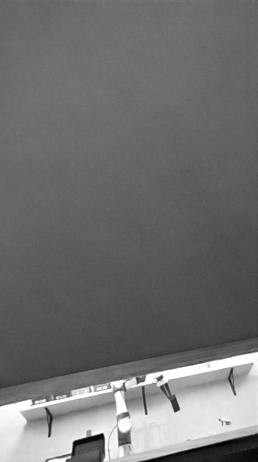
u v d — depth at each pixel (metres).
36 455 2.172
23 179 0.472
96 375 0.893
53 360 0.827
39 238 0.551
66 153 0.458
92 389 2.518
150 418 2.327
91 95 0.412
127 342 0.839
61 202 0.511
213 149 0.500
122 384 1.942
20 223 0.523
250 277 0.751
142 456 1.590
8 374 0.829
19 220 0.519
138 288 0.696
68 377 0.884
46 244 0.563
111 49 0.381
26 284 0.621
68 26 0.358
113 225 0.564
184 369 2.627
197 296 0.761
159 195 0.540
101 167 0.484
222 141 0.494
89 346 0.816
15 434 2.282
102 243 0.587
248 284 0.769
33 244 0.558
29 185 0.480
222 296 0.782
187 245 0.635
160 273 0.677
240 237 0.650
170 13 0.369
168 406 2.390
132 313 0.755
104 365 0.898
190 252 0.651
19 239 0.544
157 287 0.707
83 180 0.492
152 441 2.206
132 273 0.659
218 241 0.645
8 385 0.866
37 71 0.382
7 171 0.459
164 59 0.400
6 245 0.548
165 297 0.738
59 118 0.423
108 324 0.767
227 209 0.591
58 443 2.222
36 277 0.613
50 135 0.436
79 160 0.469
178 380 2.390
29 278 0.611
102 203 0.528
